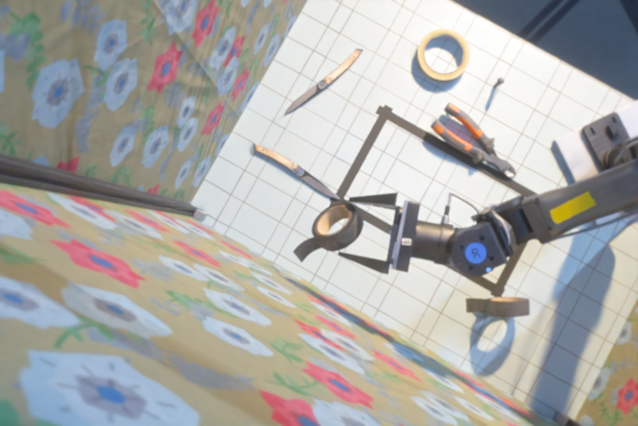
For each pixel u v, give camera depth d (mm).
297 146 1057
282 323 502
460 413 551
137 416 193
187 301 390
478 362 1035
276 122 1059
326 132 1059
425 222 769
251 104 1061
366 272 1043
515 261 1047
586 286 1045
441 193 1054
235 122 1046
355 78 1066
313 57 1068
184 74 704
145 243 517
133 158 692
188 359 277
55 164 529
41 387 177
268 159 1055
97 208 560
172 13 590
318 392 346
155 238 575
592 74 1867
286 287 774
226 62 827
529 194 1055
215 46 753
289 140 1057
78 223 444
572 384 1034
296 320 558
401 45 1071
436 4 1076
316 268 1043
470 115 1063
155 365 246
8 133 440
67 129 517
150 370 238
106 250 406
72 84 487
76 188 561
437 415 479
